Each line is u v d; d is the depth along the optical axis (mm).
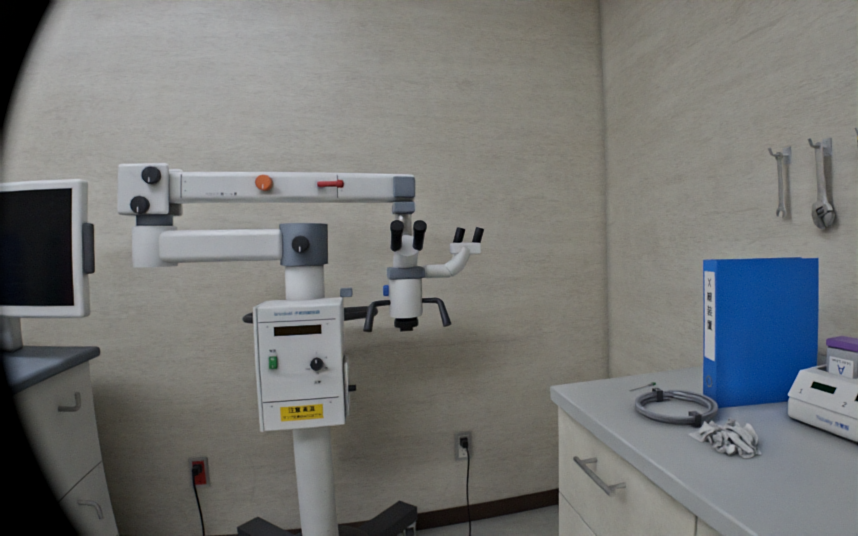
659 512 691
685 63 1504
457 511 1837
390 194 1330
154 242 1128
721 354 890
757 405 890
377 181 1320
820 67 1018
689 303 1523
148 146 1507
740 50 1264
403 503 1673
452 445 1837
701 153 1450
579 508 972
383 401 1757
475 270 1868
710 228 1421
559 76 1983
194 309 1557
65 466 1040
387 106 1764
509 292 1912
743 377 892
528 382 1936
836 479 573
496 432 1893
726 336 890
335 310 1162
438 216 1823
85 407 1210
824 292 1035
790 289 896
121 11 1463
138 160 1497
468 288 1859
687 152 1516
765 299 894
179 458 1529
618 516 812
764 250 1216
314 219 1684
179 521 1520
